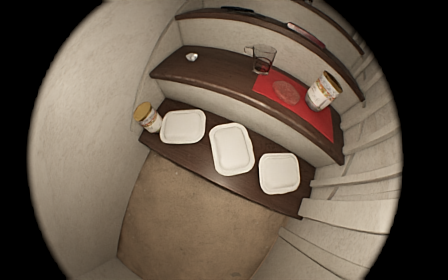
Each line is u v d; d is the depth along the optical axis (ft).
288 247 1.219
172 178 1.961
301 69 0.863
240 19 0.598
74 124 0.469
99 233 1.022
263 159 1.269
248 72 1.010
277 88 0.869
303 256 0.832
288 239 1.302
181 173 1.979
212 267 1.555
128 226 1.723
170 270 1.513
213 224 1.772
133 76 0.965
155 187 1.925
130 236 1.668
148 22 0.528
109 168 1.197
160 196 1.887
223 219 1.789
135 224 1.744
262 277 1.206
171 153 1.438
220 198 1.874
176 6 0.551
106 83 0.663
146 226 1.745
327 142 0.816
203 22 0.775
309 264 0.647
